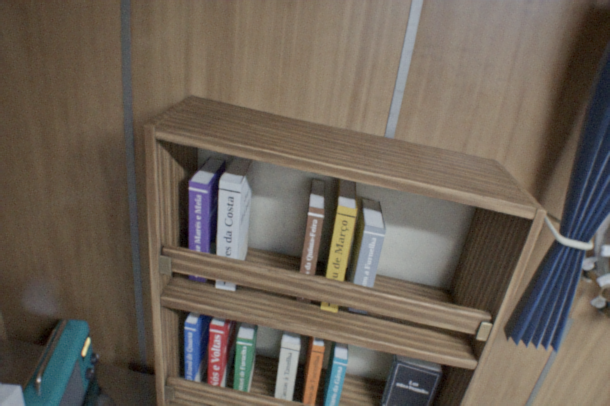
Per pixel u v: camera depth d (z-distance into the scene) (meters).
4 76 0.804
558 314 0.782
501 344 0.978
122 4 0.730
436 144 0.793
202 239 0.739
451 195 0.601
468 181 0.643
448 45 0.719
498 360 0.999
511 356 0.991
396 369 0.871
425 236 0.867
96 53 0.772
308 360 0.897
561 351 0.975
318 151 0.637
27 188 0.907
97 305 1.030
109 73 0.786
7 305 1.062
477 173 0.689
